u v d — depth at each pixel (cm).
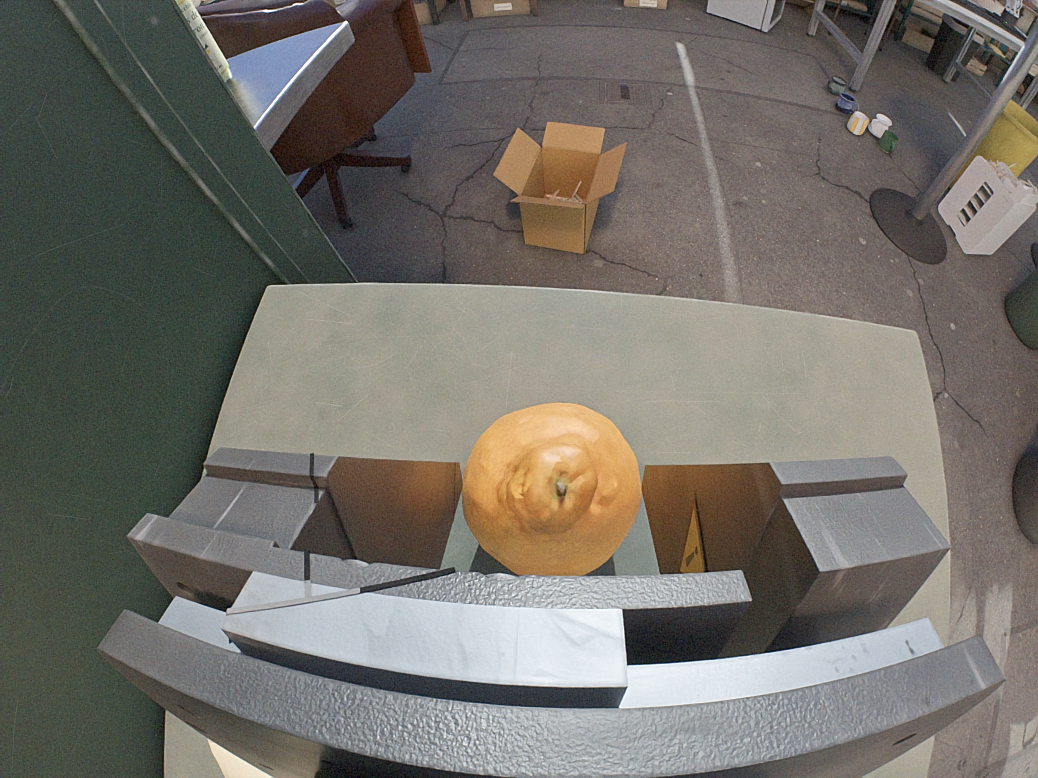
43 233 11.2
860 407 19.0
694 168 150.0
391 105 129.0
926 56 195.3
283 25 79.5
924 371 19.1
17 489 10.8
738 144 154.2
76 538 13.8
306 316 25.4
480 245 145.0
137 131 14.8
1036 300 90.6
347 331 24.5
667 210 142.5
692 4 220.6
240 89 34.2
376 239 152.8
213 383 23.8
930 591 14.7
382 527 7.9
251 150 22.9
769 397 20.0
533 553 13.2
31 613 10.5
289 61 34.8
